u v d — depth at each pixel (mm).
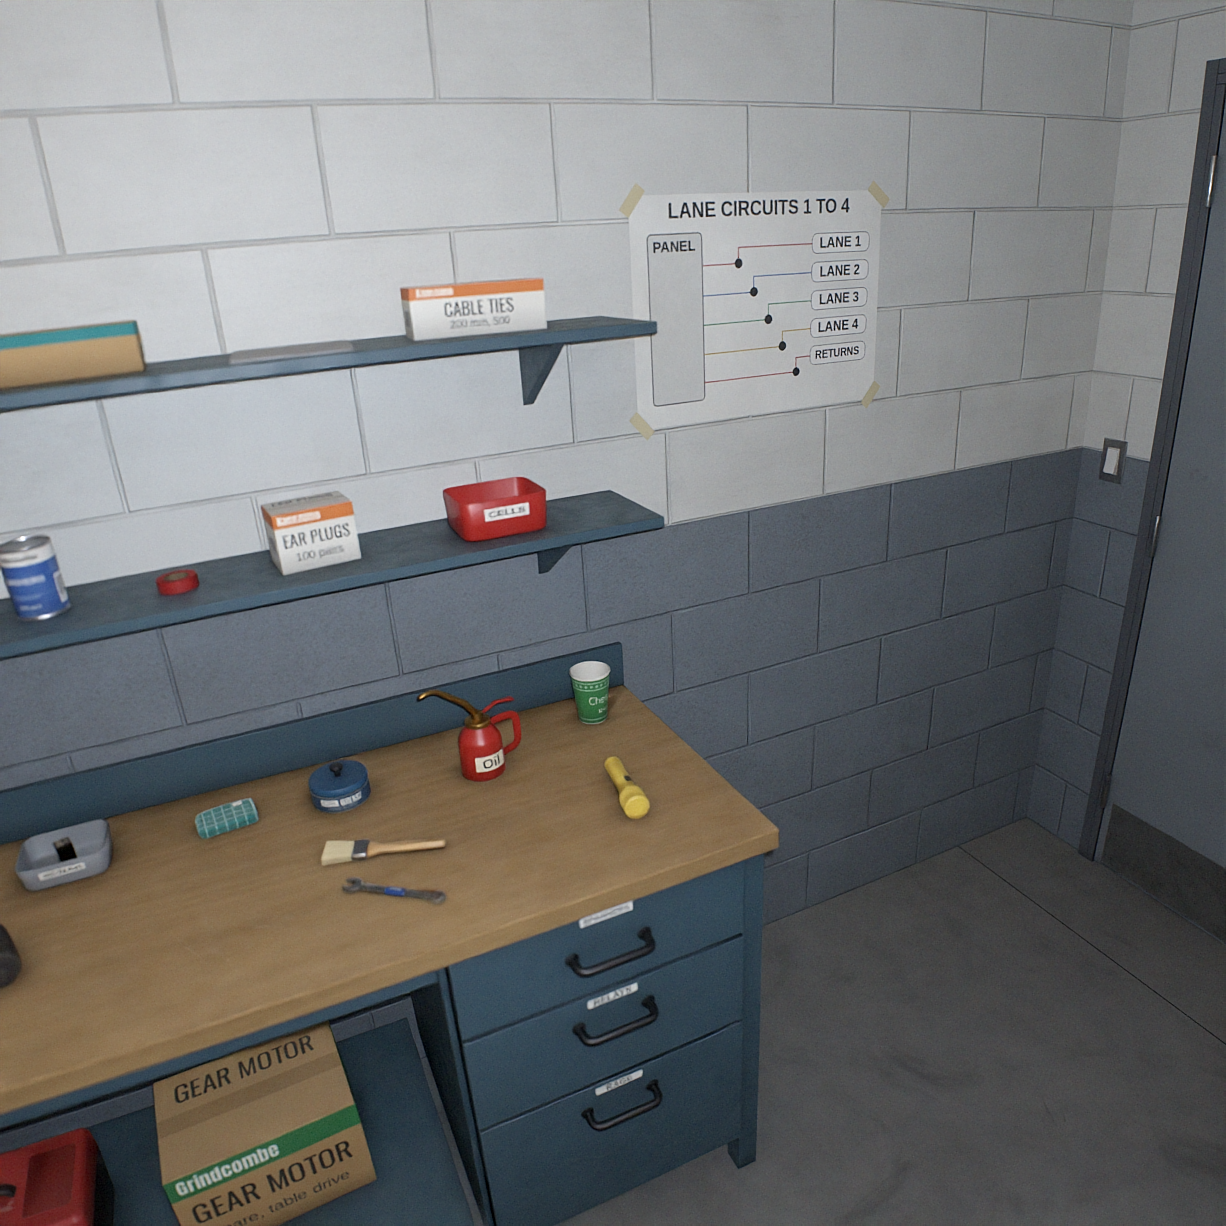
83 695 1501
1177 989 2132
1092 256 2143
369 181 1423
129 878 1406
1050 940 2323
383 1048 1913
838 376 1939
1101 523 2353
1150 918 2366
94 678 1500
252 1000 1155
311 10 1305
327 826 1517
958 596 2338
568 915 1313
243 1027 1142
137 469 1421
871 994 2201
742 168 1685
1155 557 2214
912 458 2110
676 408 1798
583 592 1853
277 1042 1671
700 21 1556
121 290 1327
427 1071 2060
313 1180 1547
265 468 1506
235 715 1628
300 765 1694
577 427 1724
